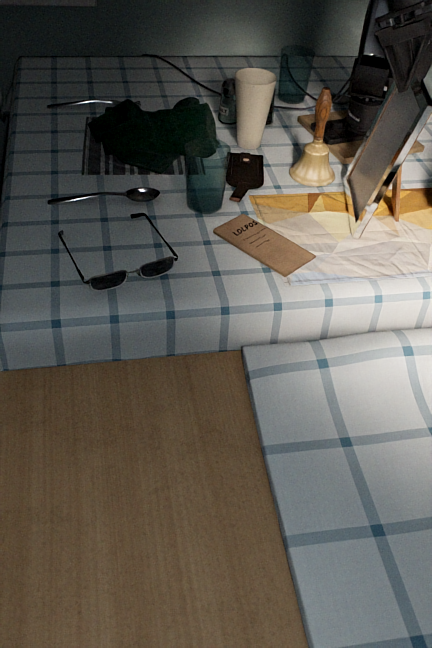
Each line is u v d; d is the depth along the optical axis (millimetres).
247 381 777
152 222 963
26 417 716
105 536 618
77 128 1219
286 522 638
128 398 746
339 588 591
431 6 885
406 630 567
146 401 745
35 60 1444
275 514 649
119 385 760
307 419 735
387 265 965
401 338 800
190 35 1699
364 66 1147
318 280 927
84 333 850
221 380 778
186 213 1032
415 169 1195
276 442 709
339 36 1778
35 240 950
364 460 699
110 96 1333
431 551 623
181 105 1226
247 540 626
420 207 1094
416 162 1215
